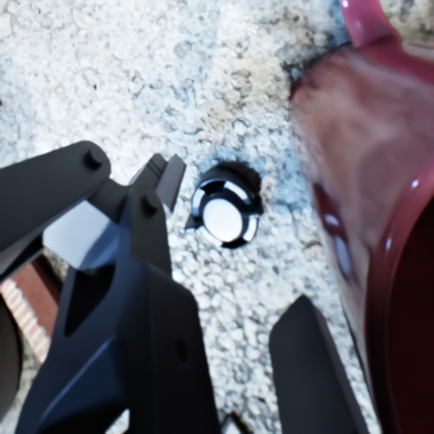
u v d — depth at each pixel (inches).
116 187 2.83
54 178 2.09
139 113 5.92
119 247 2.21
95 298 2.37
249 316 4.89
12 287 5.63
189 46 5.73
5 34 7.28
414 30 4.56
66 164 2.30
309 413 2.71
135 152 5.86
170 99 5.73
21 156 6.72
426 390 2.12
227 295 5.03
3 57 7.22
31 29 7.02
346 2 4.31
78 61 6.49
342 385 2.71
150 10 6.08
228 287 5.04
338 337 4.47
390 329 2.49
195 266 5.26
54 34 6.79
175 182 3.48
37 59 6.88
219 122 5.36
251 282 4.93
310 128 3.18
